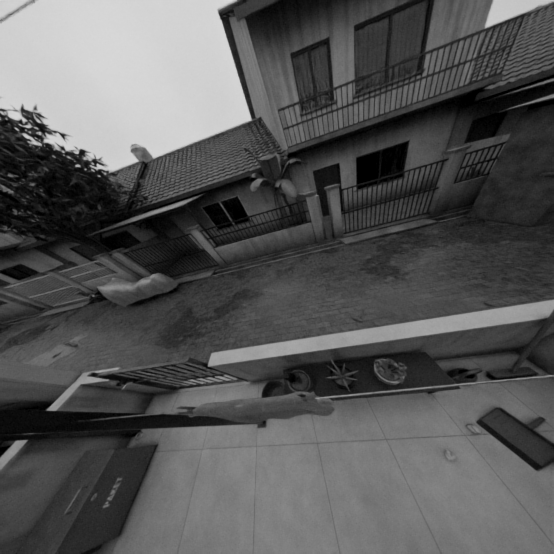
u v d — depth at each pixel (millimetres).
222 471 1175
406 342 1023
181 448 1355
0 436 957
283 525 924
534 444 927
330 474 1033
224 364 1162
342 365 1078
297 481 1044
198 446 1336
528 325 921
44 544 869
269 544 886
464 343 1100
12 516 933
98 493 1033
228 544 920
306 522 913
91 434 1277
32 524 975
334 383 1002
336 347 1034
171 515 1065
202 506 1062
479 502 830
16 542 917
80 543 912
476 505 826
